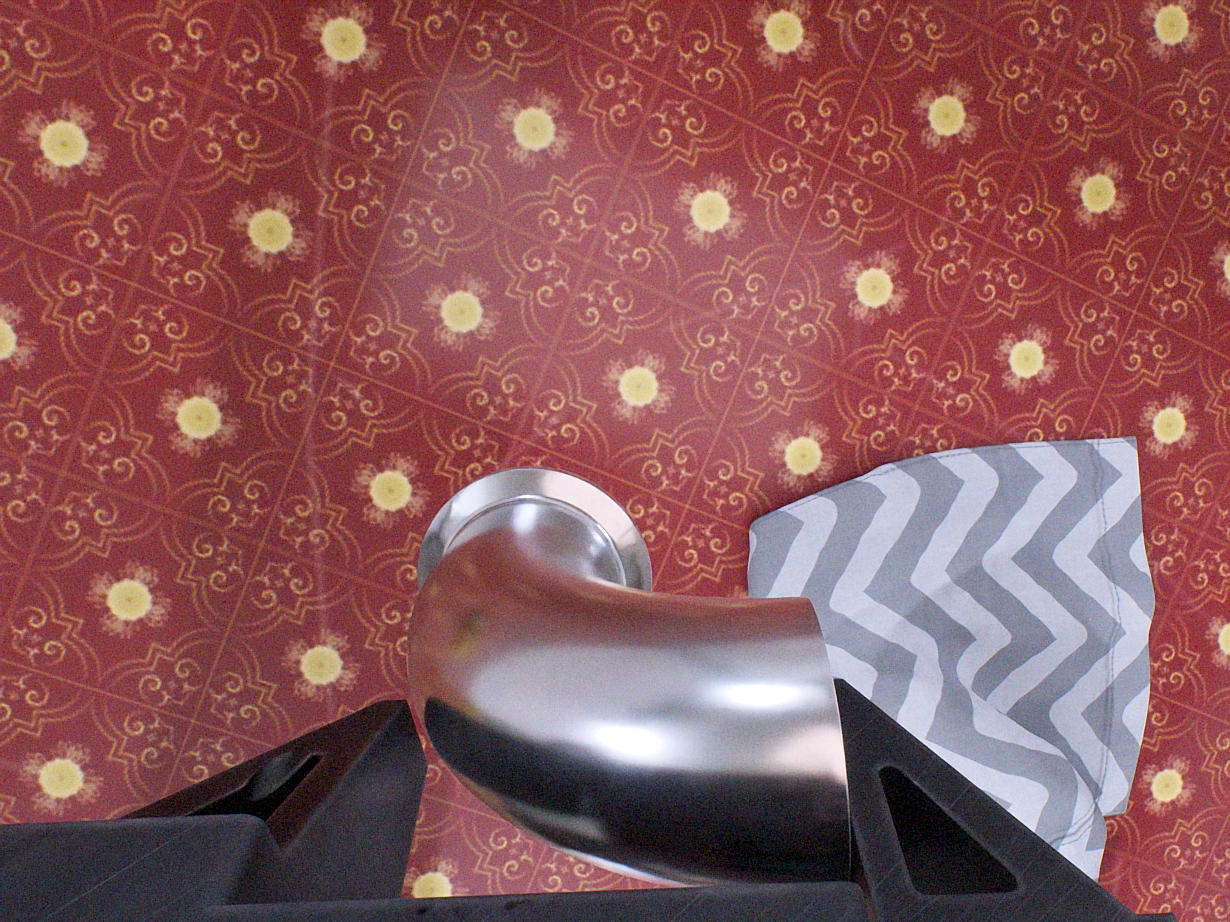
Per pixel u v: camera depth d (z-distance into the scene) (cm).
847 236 33.7
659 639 10.4
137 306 30.5
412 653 13.3
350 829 10.2
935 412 35.0
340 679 32.9
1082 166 34.7
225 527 31.7
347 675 33.0
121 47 29.5
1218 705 38.4
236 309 31.0
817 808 9.2
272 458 31.7
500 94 31.4
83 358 30.5
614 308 32.8
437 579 14.2
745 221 33.1
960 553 34.7
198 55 29.9
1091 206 35.0
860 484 34.2
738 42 32.3
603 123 32.0
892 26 33.1
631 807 9.8
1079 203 34.9
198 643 32.1
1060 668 36.7
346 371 31.7
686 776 9.5
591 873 35.2
